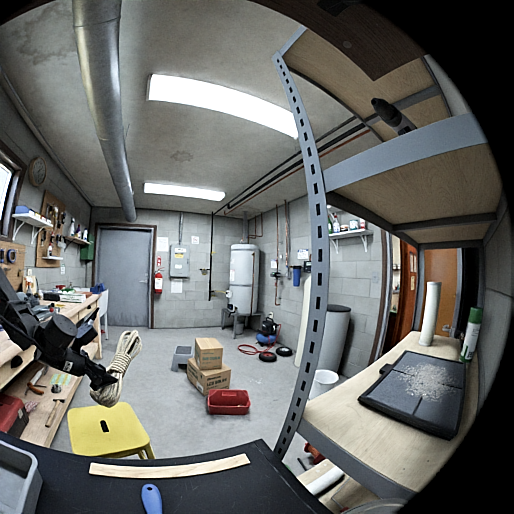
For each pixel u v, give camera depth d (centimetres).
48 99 73.7
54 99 76.2
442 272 132.2
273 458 23.5
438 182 11.8
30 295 94.4
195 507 13.2
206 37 48.1
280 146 147.7
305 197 250.4
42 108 80.0
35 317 32.1
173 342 304.0
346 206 31.0
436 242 39.7
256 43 48.2
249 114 106.4
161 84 80.9
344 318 153.4
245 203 319.1
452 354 17.7
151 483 18.0
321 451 17.3
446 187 11.1
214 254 402.8
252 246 338.6
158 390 165.5
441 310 127.5
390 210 30.2
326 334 160.8
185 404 145.9
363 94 28.0
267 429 108.2
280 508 10.6
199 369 170.7
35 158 119.9
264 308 352.4
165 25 38.7
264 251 362.0
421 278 48.8
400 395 17.6
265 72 69.2
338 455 13.9
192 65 69.9
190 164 198.8
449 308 111.0
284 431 27.1
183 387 174.5
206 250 398.4
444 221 20.1
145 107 107.2
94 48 34.1
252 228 408.0
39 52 29.9
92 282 339.4
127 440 44.3
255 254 341.1
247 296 337.0
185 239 387.2
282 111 98.9
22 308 29.1
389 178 18.9
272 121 109.7
